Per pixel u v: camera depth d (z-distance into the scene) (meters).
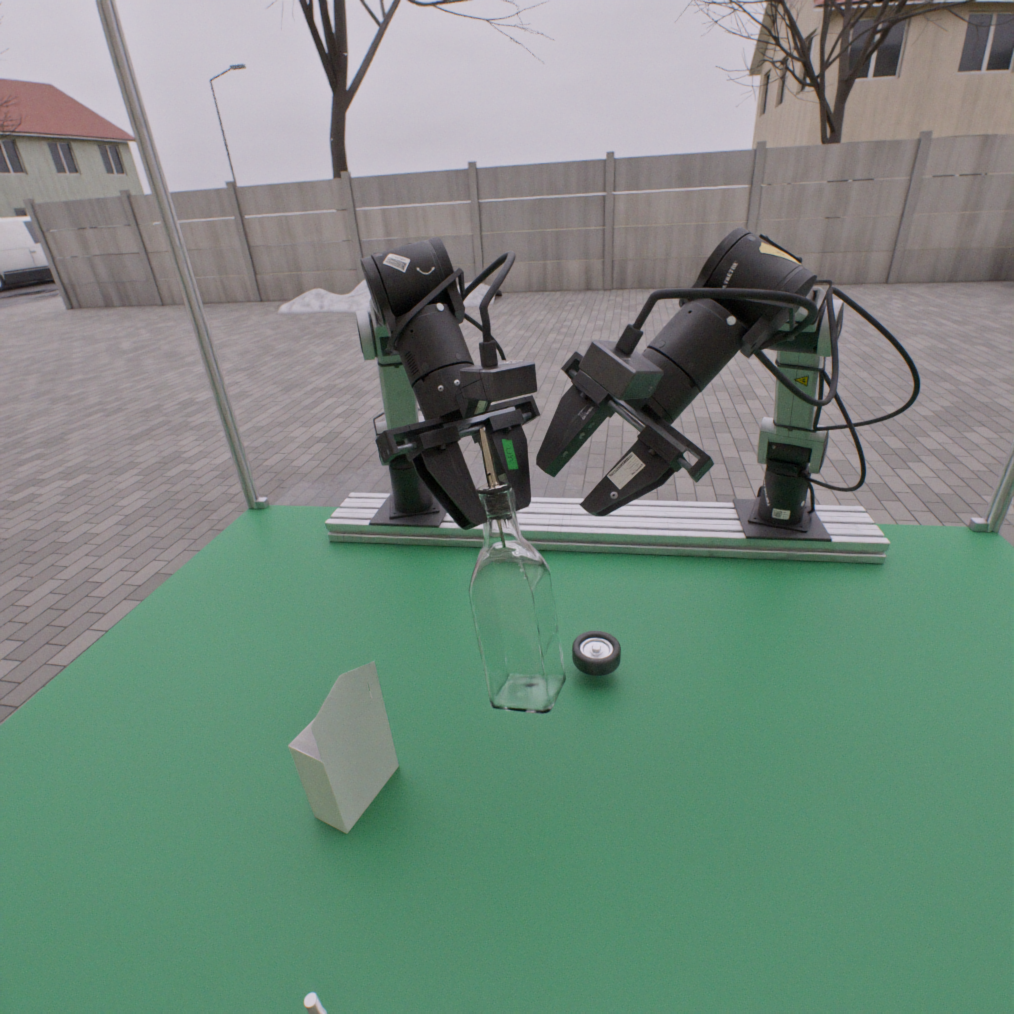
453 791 0.596
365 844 0.551
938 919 0.468
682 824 0.552
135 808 0.596
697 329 0.437
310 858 0.541
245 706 0.713
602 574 0.921
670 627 0.802
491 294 0.417
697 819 0.555
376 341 0.716
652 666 0.738
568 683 0.721
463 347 0.486
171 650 0.812
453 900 0.502
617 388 0.389
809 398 0.516
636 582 0.898
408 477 0.995
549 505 1.048
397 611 0.865
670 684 0.710
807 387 0.763
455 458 0.475
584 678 0.727
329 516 1.141
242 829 0.570
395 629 0.829
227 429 1.107
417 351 0.474
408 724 0.677
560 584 0.904
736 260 0.431
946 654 0.727
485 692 0.715
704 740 0.635
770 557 0.929
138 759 0.650
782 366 0.750
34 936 0.489
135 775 0.631
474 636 0.807
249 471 1.161
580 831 0.551
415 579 0.936
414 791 0.598
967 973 0.433
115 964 0.469
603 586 0.893
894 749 0.611
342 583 0.937
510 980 0.448
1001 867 0.500
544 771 0.612
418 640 0.806
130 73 0.842
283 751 0.651
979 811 0.546
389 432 0.450
